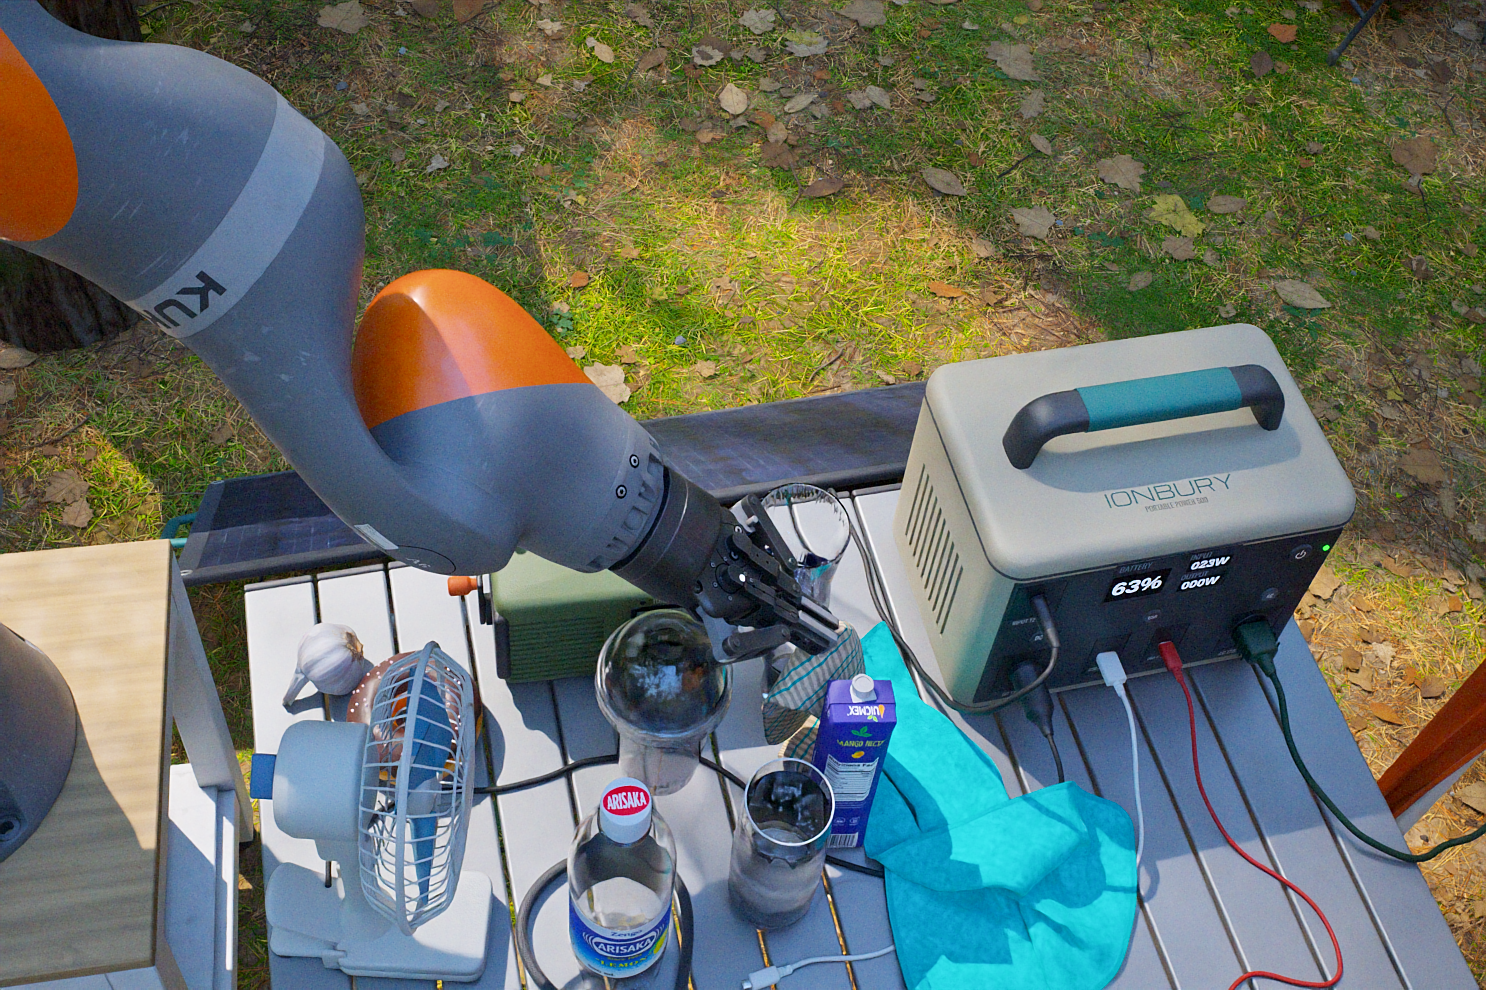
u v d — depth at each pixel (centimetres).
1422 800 148.2
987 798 121.9
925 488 127.9
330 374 86.9
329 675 121.3
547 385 96.0
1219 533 117.6
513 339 95.5
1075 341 242.0
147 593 141.6
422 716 93.1
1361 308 251.9
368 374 95.0
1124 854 123.2
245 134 81.8
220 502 198.2
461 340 93.5
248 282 83.3
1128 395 117.9
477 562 95.3
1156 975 118.2
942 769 124.8
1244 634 128.0
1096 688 132.2
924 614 131.7
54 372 221.2
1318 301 251.6
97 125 75.7
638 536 102.3
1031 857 118.0
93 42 77.2
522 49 270.2
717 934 117.0
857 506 141.3
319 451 89.2
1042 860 118.2
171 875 164.9
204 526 186.3
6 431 214.5
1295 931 121.2
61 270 214.7
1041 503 117.2
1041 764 127.6
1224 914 121.6
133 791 130.6
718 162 258.4
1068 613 120.3
